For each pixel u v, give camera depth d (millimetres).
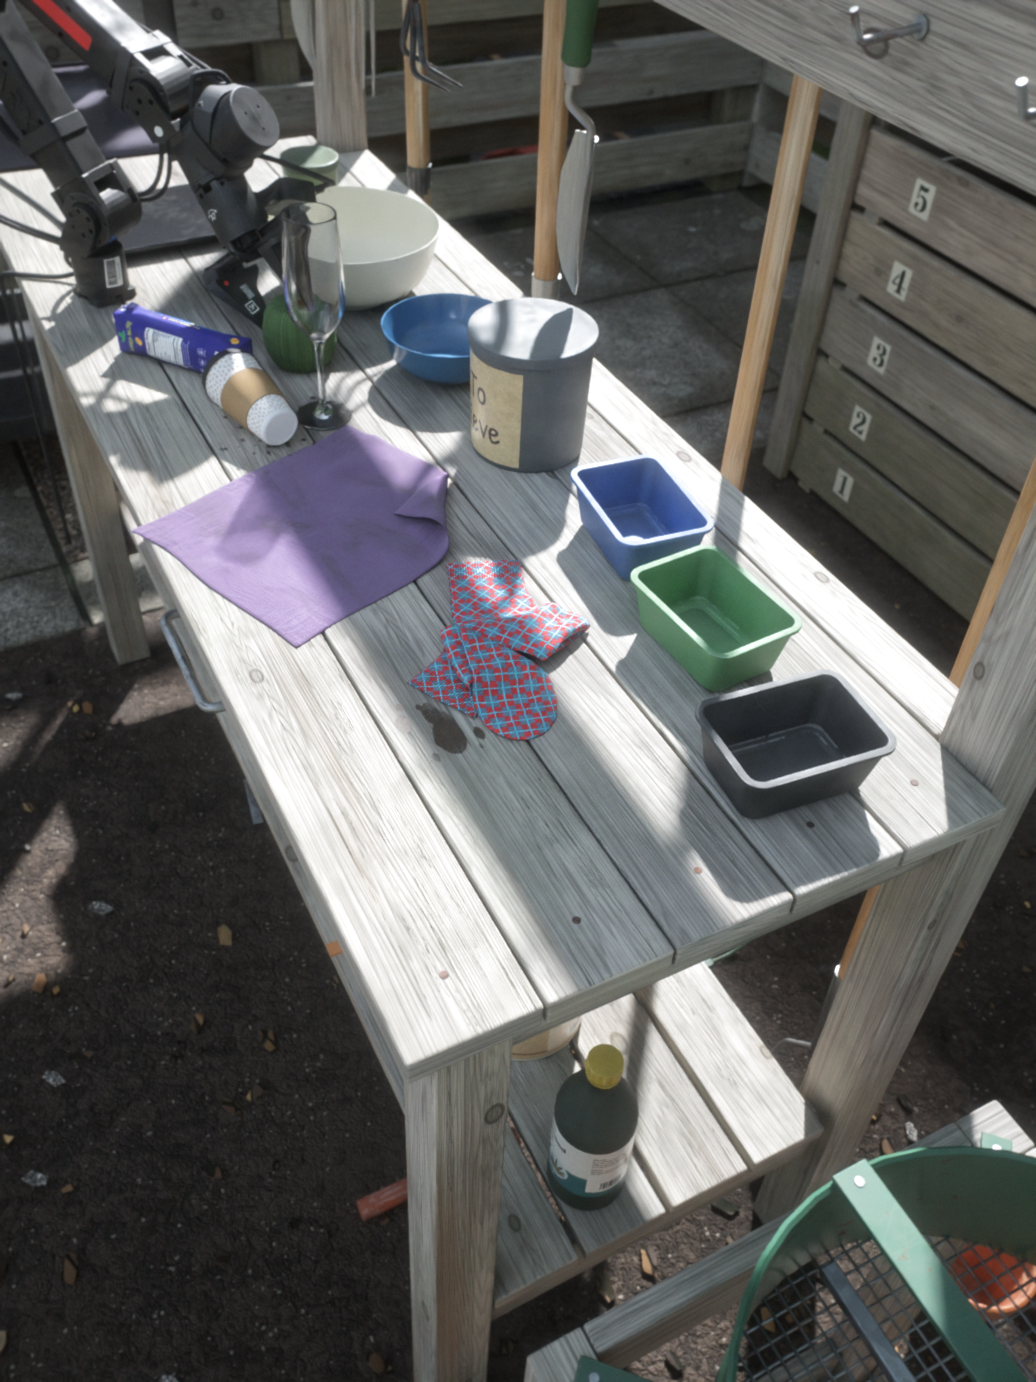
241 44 3185
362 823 891
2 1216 1525
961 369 2262
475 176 3589
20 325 1888
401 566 1113
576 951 818
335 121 1808
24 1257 1491
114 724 2137
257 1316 1452
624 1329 874
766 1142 1285
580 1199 1206
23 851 1935
